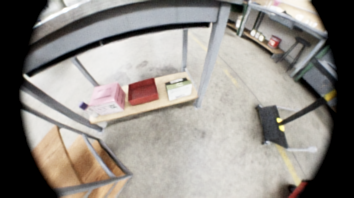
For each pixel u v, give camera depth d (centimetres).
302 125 76.8
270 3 152.0
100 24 24.1
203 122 89.1
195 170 64.4
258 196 46.6
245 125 84.9
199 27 41.0
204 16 32.9
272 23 171.6
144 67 140.5
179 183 58.7
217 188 55.0
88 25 22.6
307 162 52.3
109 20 24.4
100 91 67.6
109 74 134.3
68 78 135.4
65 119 85.9
